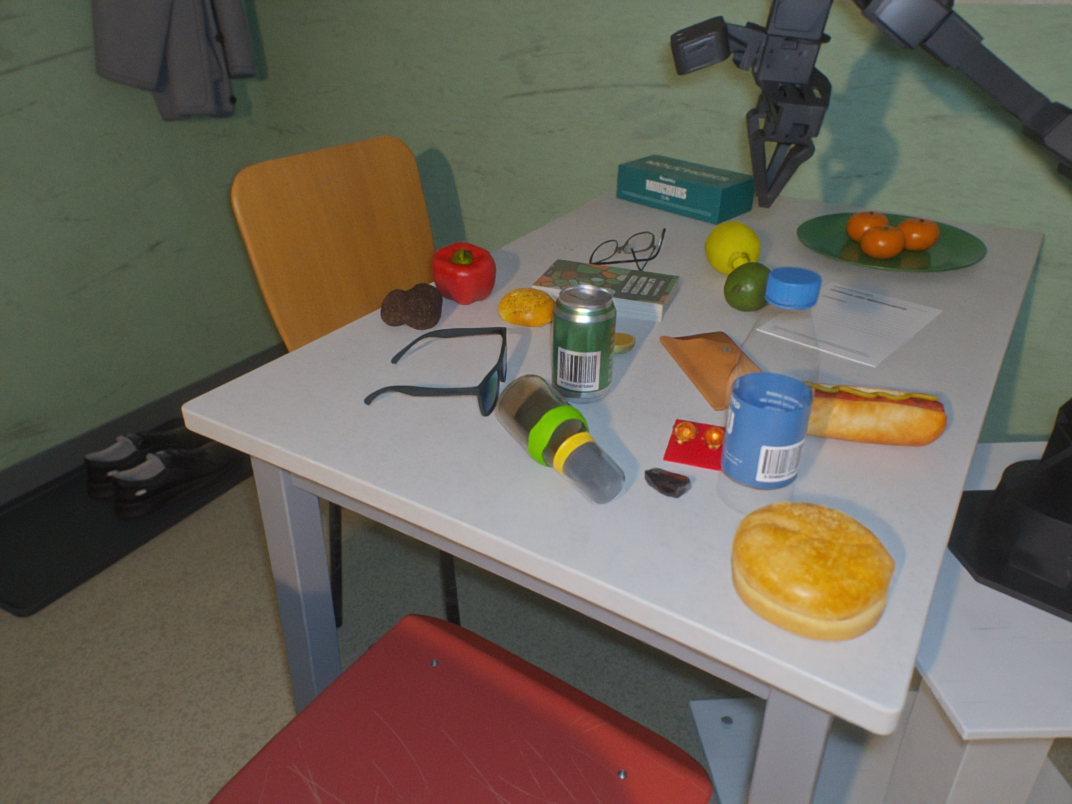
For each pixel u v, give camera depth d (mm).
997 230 1361
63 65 1738
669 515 698
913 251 1255
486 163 1871
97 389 1982
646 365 937
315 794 793
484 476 741
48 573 1686
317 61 2002
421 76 1864
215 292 2180
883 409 778
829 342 994
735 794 1284
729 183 1381
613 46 1604
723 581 631
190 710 1412
